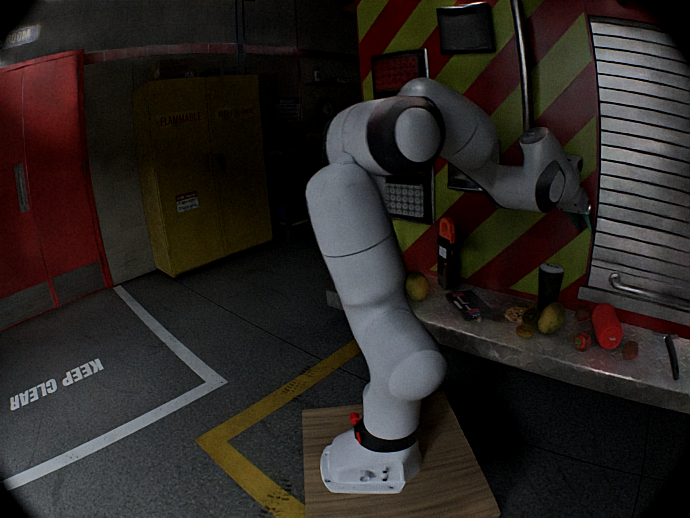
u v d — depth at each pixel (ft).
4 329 6.533
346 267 1.635
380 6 3.331
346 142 1.572
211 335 6.674
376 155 1.420
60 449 3.496
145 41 8.182
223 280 9.217
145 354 6.032
